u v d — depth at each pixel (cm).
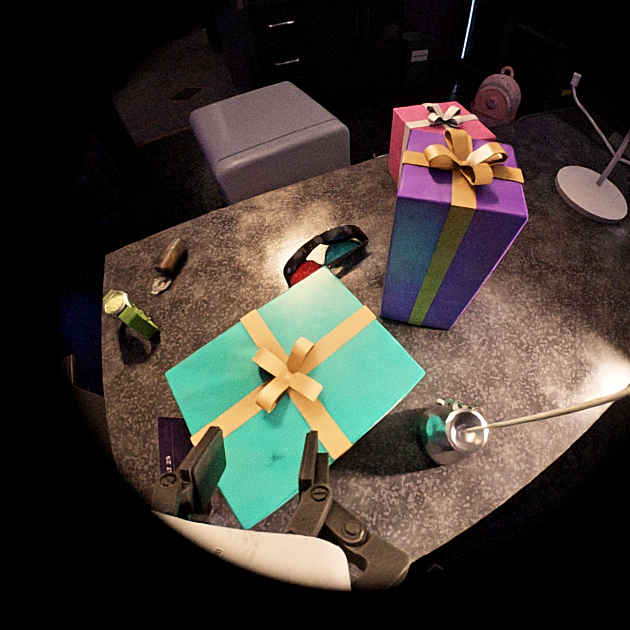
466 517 25.8
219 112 95.0
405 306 34.3
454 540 75.1
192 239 46.8
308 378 23.0
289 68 172.3
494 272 42.7
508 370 34.4
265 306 28.5
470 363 35.1
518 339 36.7
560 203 51.7
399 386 24.2
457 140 21.9
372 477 28.3
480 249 22.9
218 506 26.2
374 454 29.6
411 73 231.1
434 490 27.4
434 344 36.5
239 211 50.4
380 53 190.2
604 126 197.6
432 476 28.2
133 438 29.5
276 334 26.9
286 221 48.9
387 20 172.4
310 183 54.5
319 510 10.6
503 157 21.6
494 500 26.5
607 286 41.1
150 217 153.7
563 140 65.2
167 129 211.7
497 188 20.7
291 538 8.6
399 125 45.3
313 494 11.6
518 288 41.1
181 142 198.4
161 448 24.3
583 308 39.1
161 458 23.7
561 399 32.1
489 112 179.6
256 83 124.2
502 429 30.6
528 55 194.8
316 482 12.8
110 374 33.7
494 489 27.1
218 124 89.9
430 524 25.6
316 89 192.0
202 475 12.7
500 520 77.5
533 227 48.0
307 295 29.2
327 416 22.8
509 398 32.5
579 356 35.1
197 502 12.1
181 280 42.2
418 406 32.3
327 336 26.7
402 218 21.9
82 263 135.8
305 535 9.3
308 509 10.7
